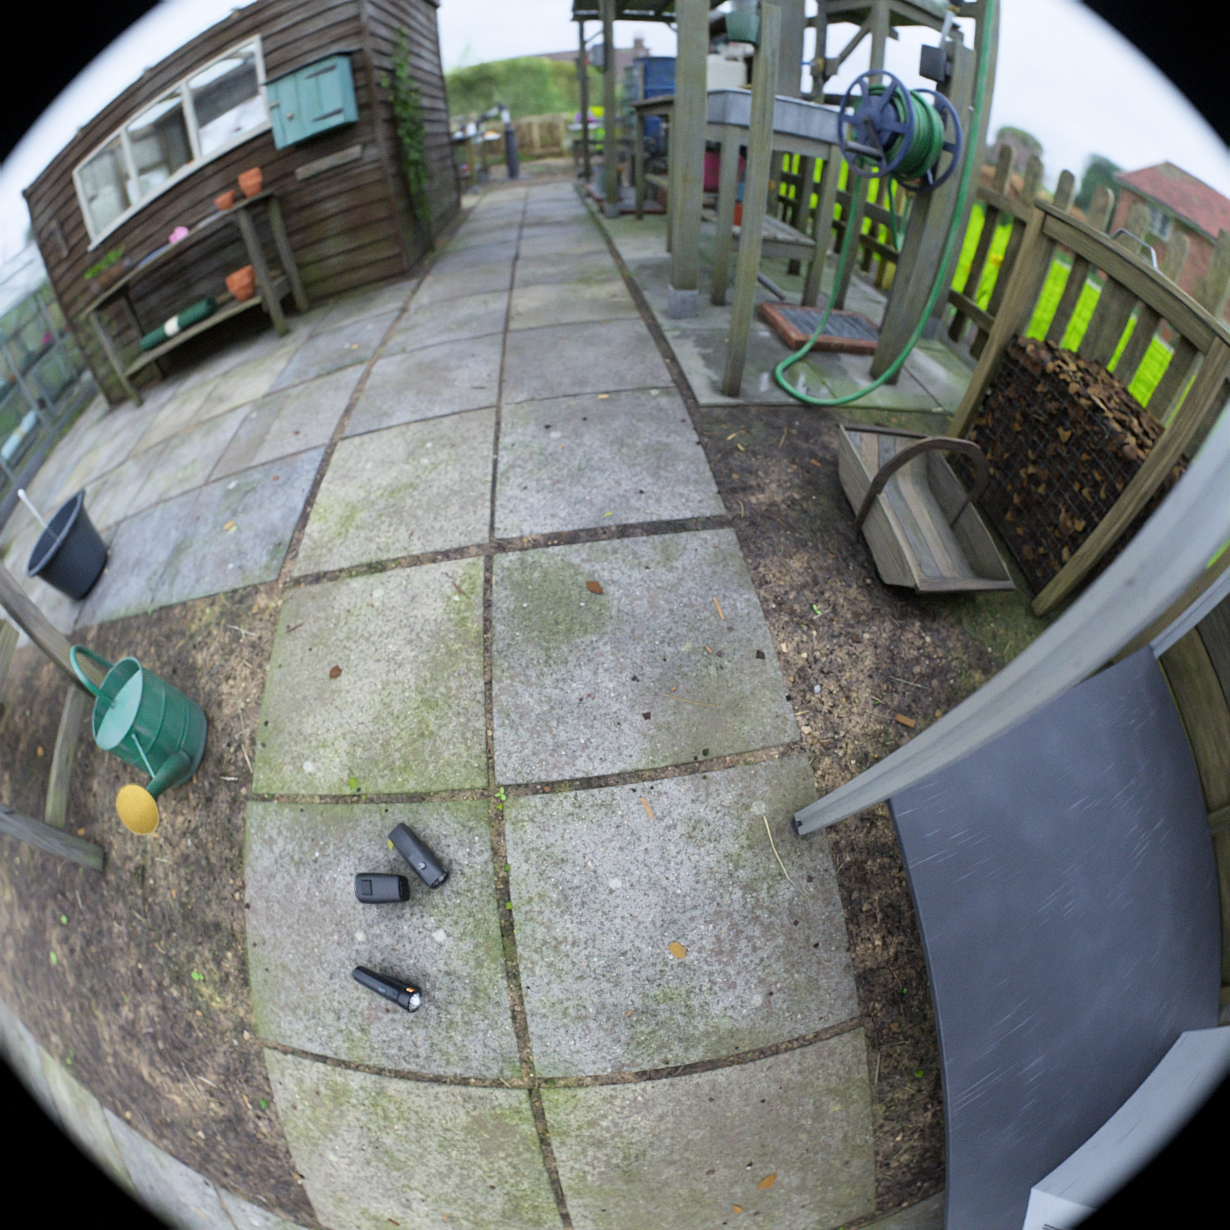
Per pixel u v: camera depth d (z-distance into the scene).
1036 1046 0.223
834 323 1.406
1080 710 0.448
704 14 0.521
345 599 0.841
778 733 0.697
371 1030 0.441
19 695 0.669
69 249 0.739
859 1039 0.429
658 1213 0.276
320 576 0.879
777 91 1.142
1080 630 0.172
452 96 6.165
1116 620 0.143
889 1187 0.243
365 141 1.257
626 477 0.997
